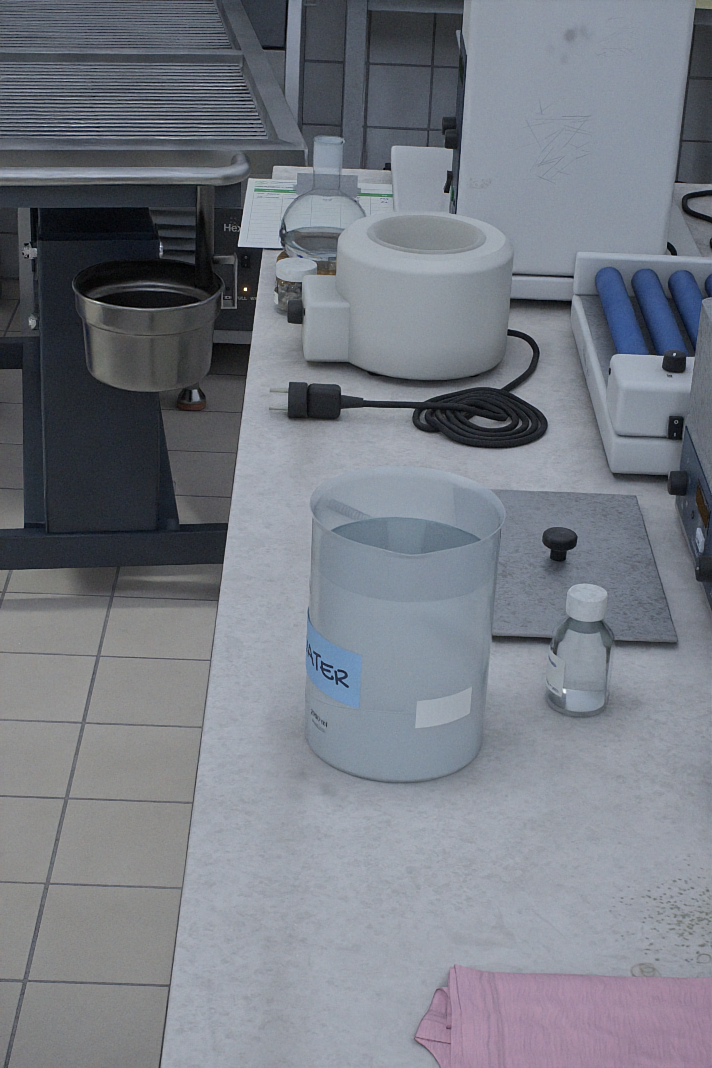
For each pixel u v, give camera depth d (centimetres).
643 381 186.0
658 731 150.6
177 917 273.3
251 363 212.3
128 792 299.3
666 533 180.5
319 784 142.3
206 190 299.9
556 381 211.6
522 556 173.0
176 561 349.1
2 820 291.5
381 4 399.9
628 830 138.9
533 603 165.5
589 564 172.2
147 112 317.5
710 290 217.4
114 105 320.7
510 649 160.6
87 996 257.9
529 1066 116.1
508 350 218.9
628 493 187.7
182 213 424.8
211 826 137.1
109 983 260.5
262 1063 116.4
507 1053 117.0
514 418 200.5
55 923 270.9
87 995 258.0
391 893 131.3
